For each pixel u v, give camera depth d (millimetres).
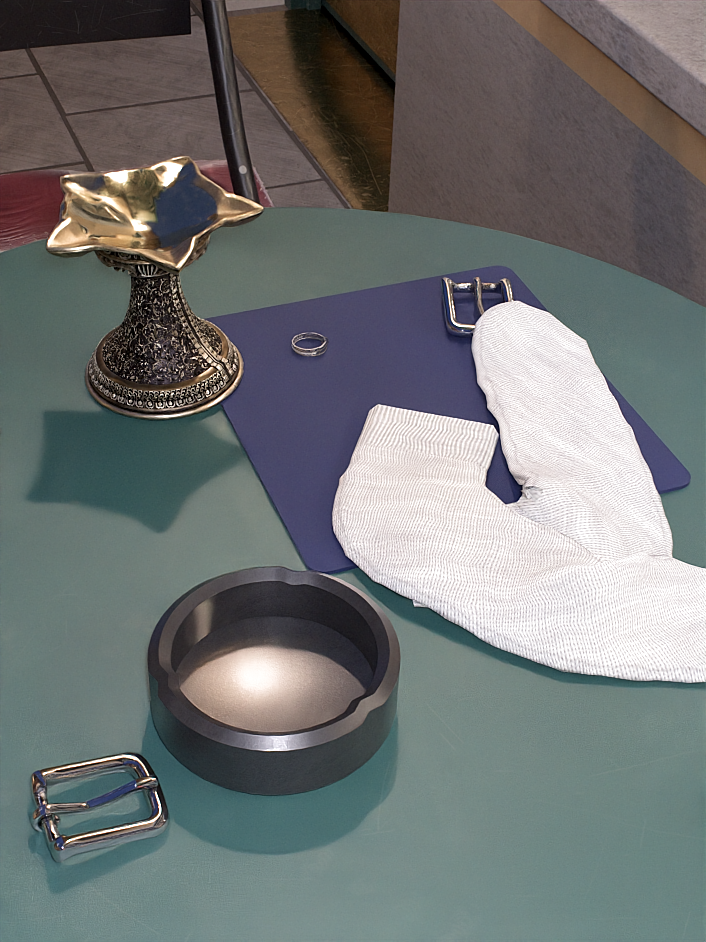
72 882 534
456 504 675
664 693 614
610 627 623
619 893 538
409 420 737
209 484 708
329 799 566
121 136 2531
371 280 854
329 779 564
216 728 550
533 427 734
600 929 526
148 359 742
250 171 1344
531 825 560
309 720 586
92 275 849
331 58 2792
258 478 713
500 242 892
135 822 544
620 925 528
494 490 709
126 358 746
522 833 557
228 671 605
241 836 552
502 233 901
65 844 531
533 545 655
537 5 1654
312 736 549
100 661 618
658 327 827
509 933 524
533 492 670
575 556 646
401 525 667
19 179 1332
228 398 758
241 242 882
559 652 618
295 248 879
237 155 1337
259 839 551
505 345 787
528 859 548
